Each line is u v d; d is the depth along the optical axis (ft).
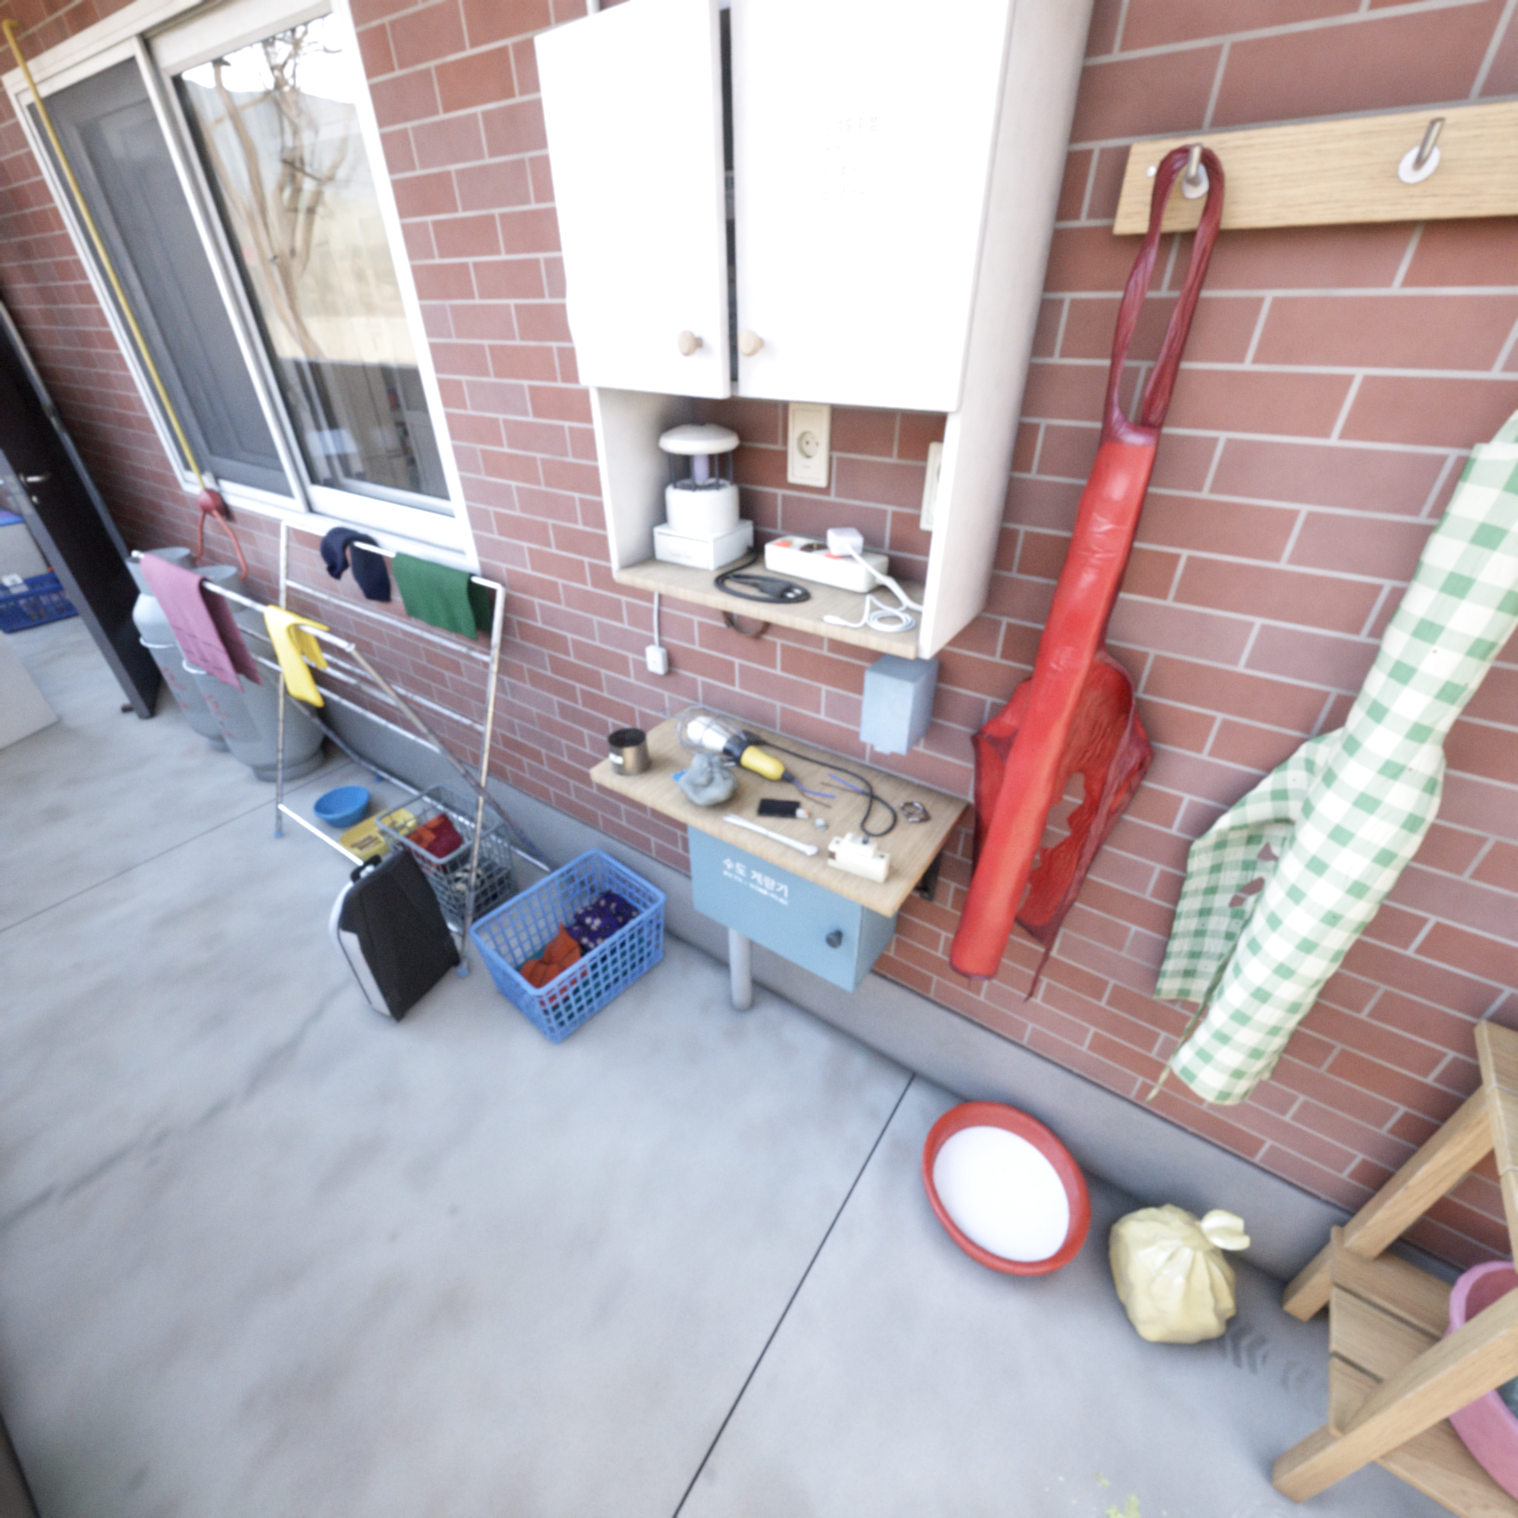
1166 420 2.672
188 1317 4.174
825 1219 4.568
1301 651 2.760
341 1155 4.951
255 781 8.818
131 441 8.943
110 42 5.397
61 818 8.237
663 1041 5.673
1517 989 2.861
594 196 2.759
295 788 8.680
